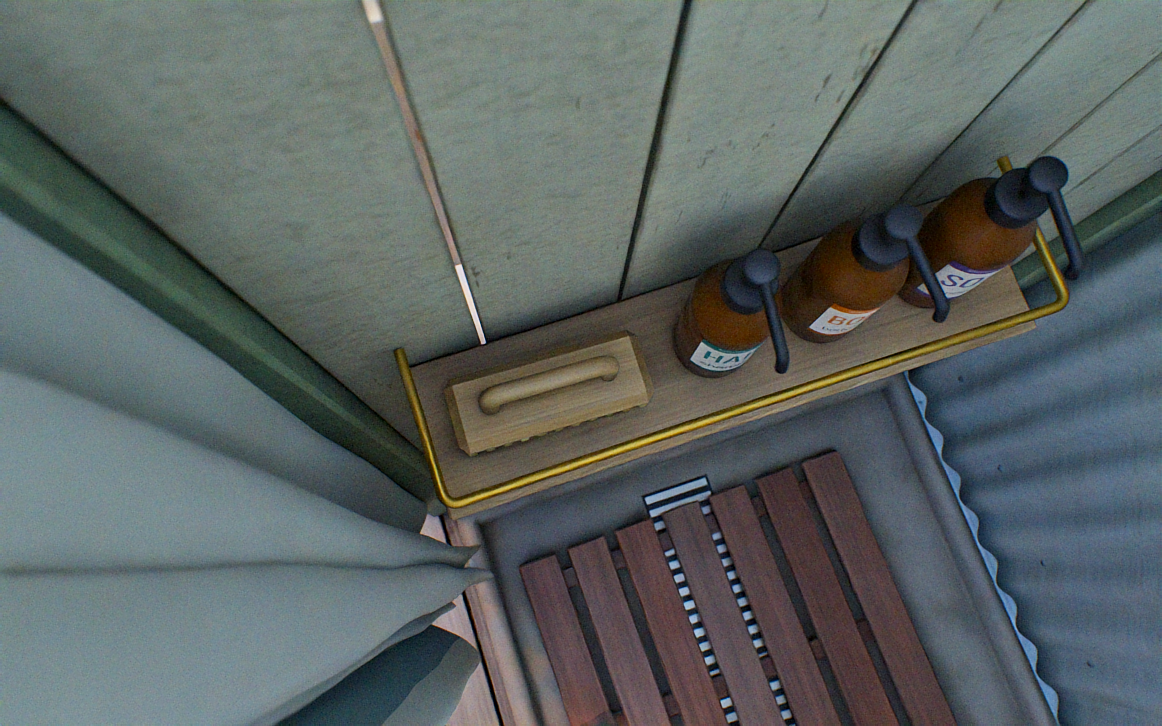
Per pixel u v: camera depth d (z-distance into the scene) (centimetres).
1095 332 123.9
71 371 29.5
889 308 77.0
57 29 27.9
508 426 70.0
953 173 73.6
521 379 66.9
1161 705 136.5
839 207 72.0
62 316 28.6
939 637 169.3
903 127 59.4
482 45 35.1
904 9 44.0
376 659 84.3
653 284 75.6
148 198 38.1
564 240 58.4
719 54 41.9
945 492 169.7
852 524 169.1
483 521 169.1
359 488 83.8
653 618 164.8
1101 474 130.7
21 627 17.4
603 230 59.0
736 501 169.3
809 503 173.3
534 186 48.9
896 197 74.8
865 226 61.2
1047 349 135.5
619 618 164.6
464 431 69.9
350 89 35.0
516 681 161.0
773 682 166.7
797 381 75.5
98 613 20.2
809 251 77.7
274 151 37.5
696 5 37.5
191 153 35.9
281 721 50.7
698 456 174.4
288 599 33.4
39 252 28.6
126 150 34.5
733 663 163.7
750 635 164.9
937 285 57.5
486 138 42.1
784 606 165.9
